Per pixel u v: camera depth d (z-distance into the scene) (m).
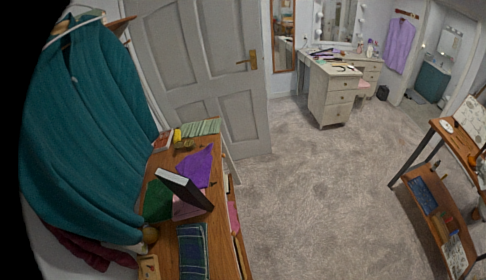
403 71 1.991
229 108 1.233
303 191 1.519
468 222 0.961
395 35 1.743
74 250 0.127
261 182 1.576
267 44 1.763
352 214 1.373
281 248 1.212
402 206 1.388
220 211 0.621
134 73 0.412
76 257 0.133
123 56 0.327
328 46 1.902
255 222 1.340
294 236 1.272
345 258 1.146
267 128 1.499
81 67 0.139
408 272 0.997
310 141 1.896
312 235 1.274
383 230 1.263
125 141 0.414
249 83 1.111
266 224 1.332
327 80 1.461
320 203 1.446
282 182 1.577
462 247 0.821
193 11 0.589
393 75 2.227
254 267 1.113
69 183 0.128
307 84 2.434
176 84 0.930
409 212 1.343
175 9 0.533
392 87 2.354
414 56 1.672
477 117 0.712
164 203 0.589
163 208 0.572
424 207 1.118
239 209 1.408
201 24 0.683
